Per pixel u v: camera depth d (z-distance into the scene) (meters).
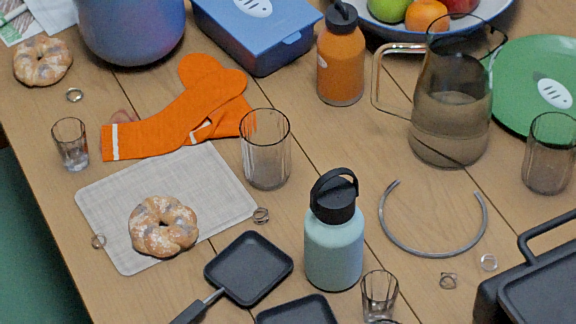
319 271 1.346
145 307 1.372
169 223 1.428
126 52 1.573
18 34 1.683
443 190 1.474
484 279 1.384
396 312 1.357
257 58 1.572
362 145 1.527
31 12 1.704
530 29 1.661
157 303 1.375
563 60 1.610
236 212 1.457
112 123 1.565
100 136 1.551
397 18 1.644
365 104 1.575
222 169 1.504
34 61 1.612
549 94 1.569
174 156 1.521
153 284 1.393
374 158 1.512
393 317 1.353
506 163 1.500
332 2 1.712
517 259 1.401
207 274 1.389
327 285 1.363
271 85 1.603
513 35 1.654
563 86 1.578
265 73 1.604
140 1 1.505
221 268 1.402
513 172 1.490
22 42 1.673
